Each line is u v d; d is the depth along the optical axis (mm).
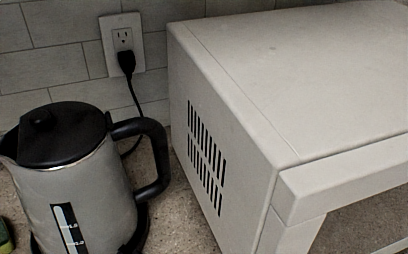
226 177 376
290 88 348
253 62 392
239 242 383
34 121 340
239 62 391
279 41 441
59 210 361
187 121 489
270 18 507
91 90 591
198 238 503
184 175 604
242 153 316
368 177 260
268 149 272
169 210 542
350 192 266
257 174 294
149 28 556
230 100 327
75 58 542
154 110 673
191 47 420
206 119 400
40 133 352
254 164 295
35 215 375
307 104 325
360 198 282
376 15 533
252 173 304
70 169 337
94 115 383
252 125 297
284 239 277
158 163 454
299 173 254
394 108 323
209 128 396
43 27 492
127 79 575
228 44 429
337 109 319
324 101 330
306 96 336
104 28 520
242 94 336
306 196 240
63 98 580
